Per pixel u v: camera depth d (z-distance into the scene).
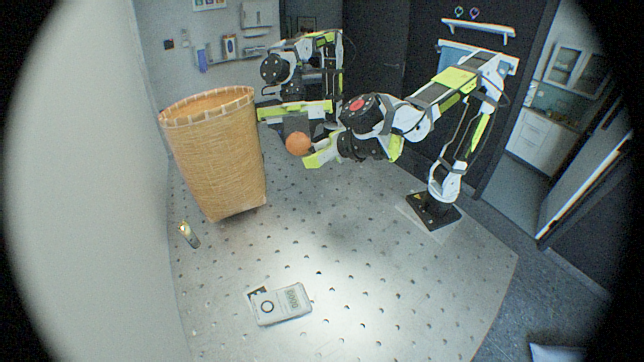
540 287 0.826
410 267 0.425
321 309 0.360
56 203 0.114
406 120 0.296
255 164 0.512
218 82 1.574
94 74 0.223
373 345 0.293
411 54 1.651
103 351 0.098
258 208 0.584
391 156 0.343
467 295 0.342
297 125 1.057
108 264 0.175
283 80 0.414
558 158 1.629
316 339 0.309
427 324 0.315
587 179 0.705
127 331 0.146
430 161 2.003
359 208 0.589
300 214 0.567
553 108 1.725
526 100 1.824
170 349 0.208
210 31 1.247
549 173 1.805
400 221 0.539
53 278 0.085
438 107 0.296
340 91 0.701
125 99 0.384
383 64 1.780
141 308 0.203
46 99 0.112
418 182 0.675
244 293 0.380
